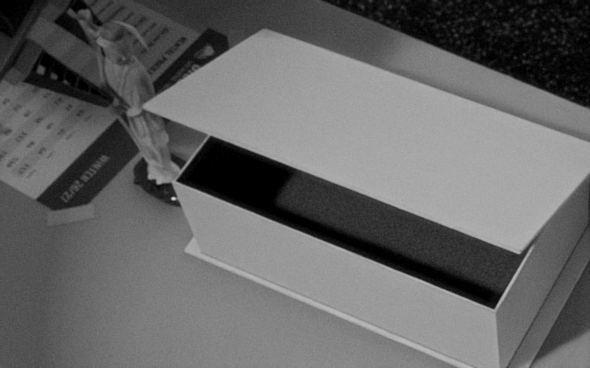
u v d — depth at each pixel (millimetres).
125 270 950
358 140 831
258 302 927
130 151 1007
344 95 874
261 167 980
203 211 890
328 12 1070
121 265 952
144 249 958
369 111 861
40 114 1034
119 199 984
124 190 988
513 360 884
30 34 1080
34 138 1021
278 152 809
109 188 990
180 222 969
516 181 814
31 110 1036
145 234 965
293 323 916
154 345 914
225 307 927
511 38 2041
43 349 919
